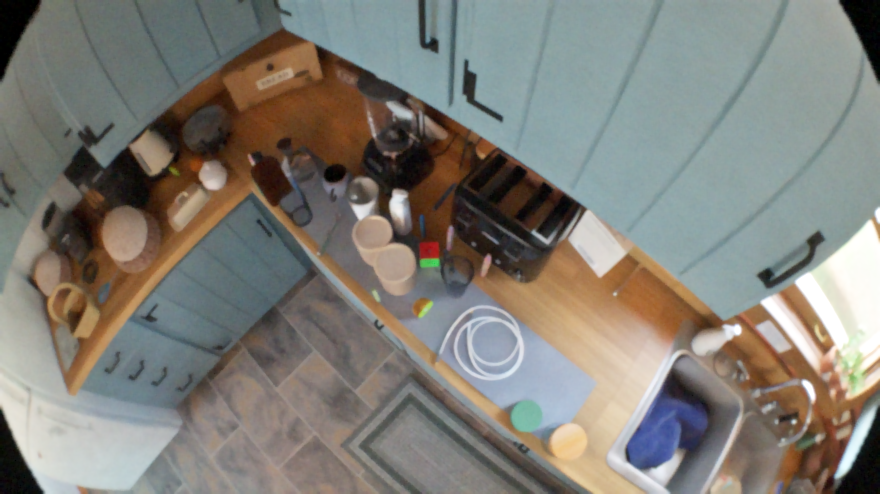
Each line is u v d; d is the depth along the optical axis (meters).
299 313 1.827
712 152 0.318
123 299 0.896
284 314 1.822
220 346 1.519
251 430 1.530
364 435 1.549
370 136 1.181
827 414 0.527
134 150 0.969
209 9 0.623
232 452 1.464
